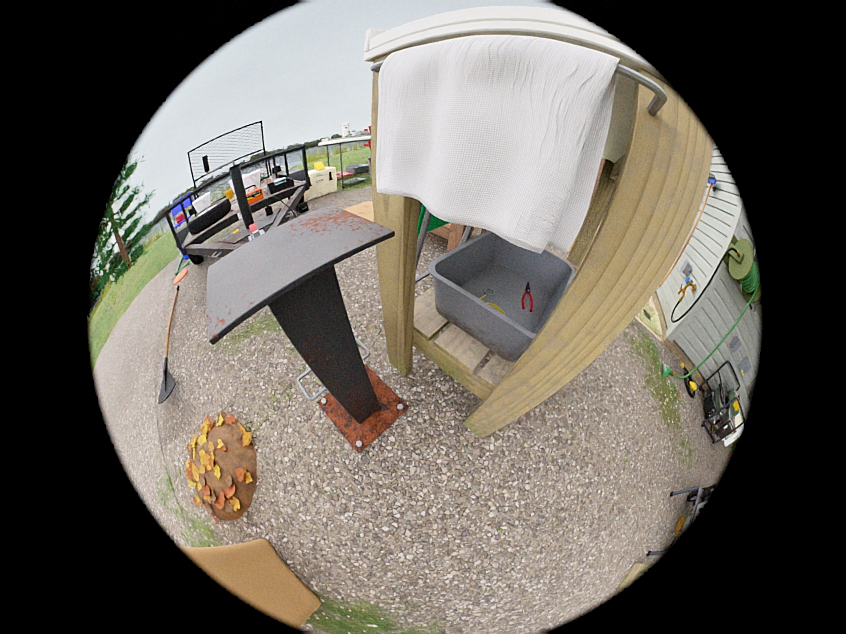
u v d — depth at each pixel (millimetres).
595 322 195
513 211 139
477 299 463
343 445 570
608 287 165
